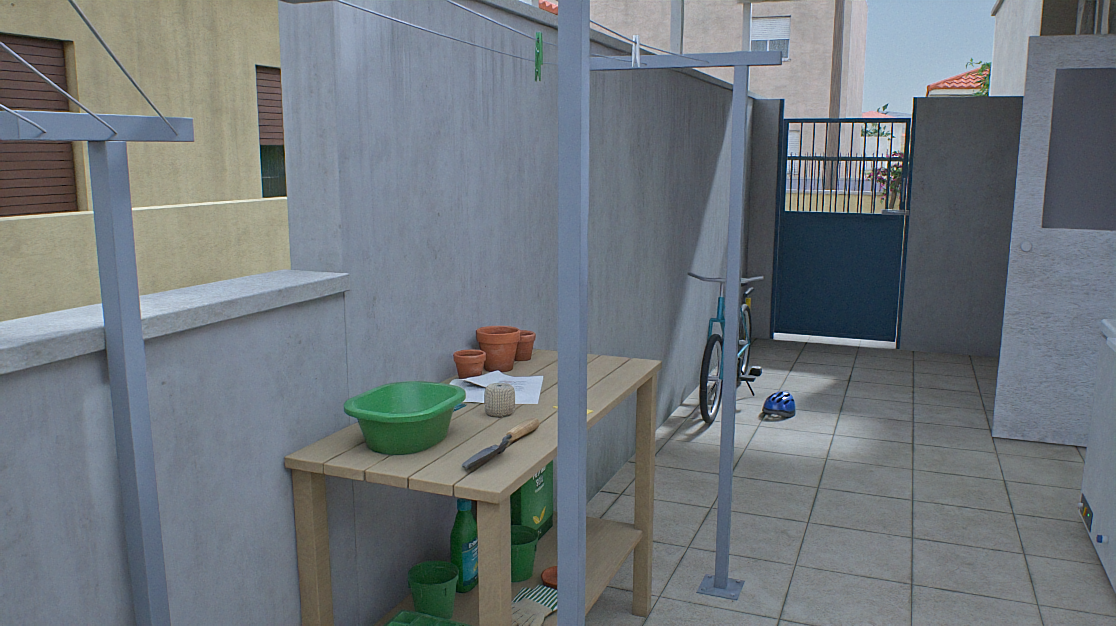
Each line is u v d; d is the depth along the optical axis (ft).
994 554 10.449
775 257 22.436
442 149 7.638
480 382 7.660
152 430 4.846
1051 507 11.846
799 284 22.398
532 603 7.257
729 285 9.002
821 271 22.134
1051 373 14.270
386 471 5.646
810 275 22.255
